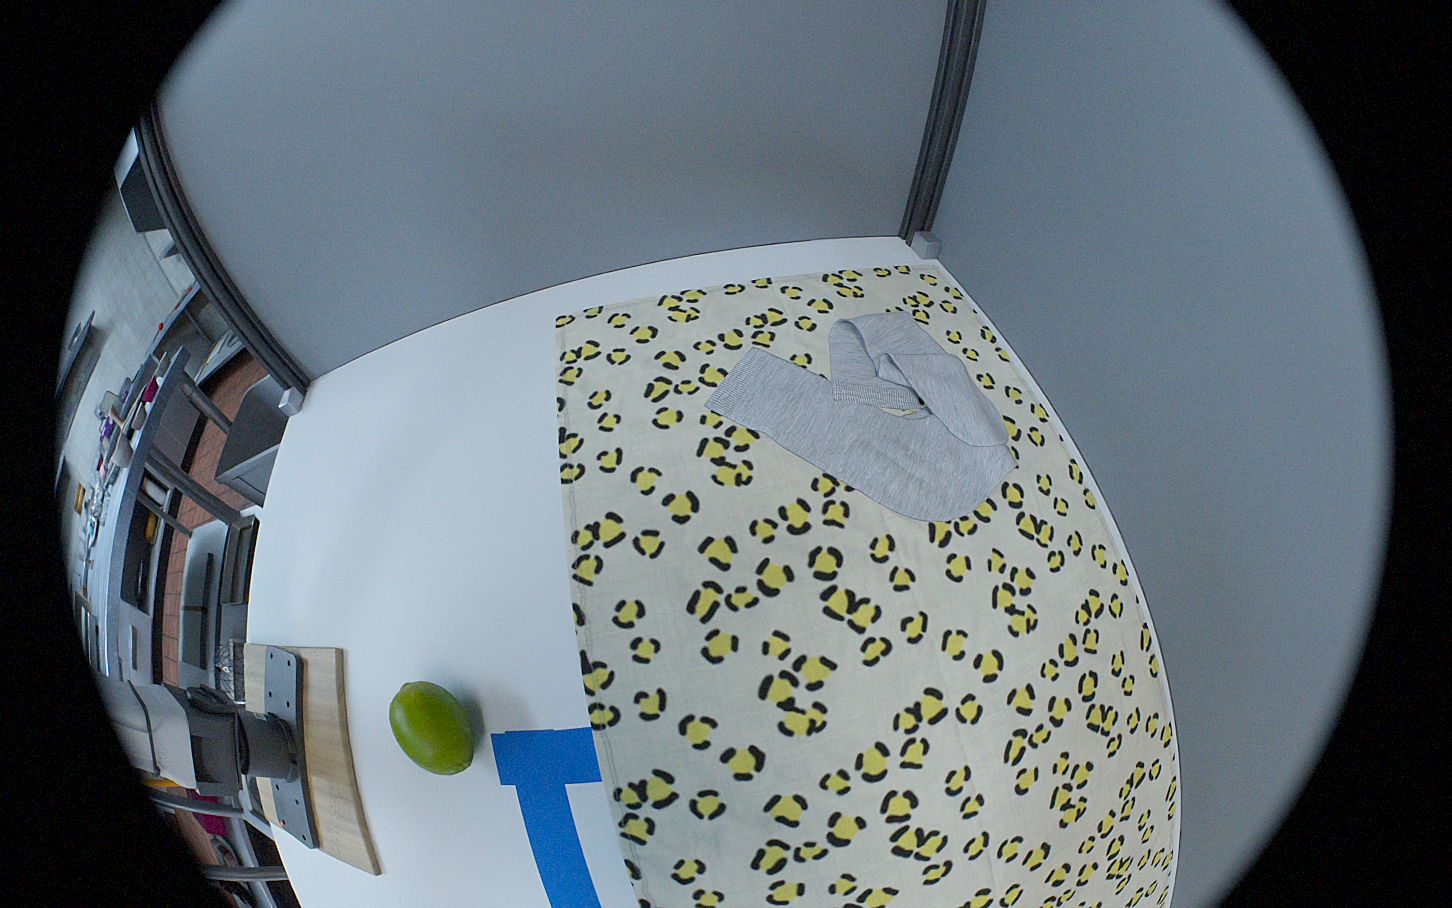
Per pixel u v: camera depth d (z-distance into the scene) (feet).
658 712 0.731
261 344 0.936
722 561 0.901
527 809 0.597
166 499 2.926
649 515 0.960
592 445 1.063
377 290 1.144
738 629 0.822
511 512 0.968
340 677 0.679
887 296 1.364
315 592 0.811
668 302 1.350
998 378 1.168
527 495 0.993
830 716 0.717
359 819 0.460
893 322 1.221
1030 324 1.125
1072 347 0.967
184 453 3.677
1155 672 0.624
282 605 0.768
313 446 1.096
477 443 1.079
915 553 0.892
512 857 0.523
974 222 1.225
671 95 0.956
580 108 0.917
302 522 0.930
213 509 2.368
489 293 1.369
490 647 0.790
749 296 1.357
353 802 0.482
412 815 0.531
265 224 0.662
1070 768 0.558
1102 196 0.660
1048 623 0.769
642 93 0.929
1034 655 0.733
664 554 0.911
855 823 0.587
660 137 1.072
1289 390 0.241
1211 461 0.518
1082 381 0.958
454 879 0.452
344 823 0.431
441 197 0.985
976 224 1.219
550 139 0.972
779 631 0.818
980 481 0.964
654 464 1.030
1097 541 0.862
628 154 1.096
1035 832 0.486
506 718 0.707
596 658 0.789
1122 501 0.856
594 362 1.216
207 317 4.878
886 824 0.577
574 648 0.801
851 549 0.906
